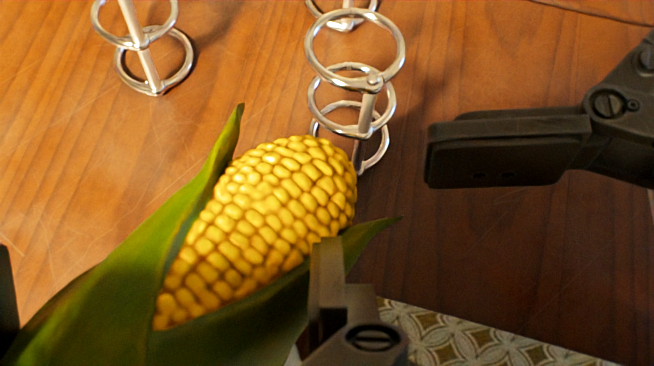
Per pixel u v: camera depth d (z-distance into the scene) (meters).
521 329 0.234
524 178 0.163
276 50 0.275
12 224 0.237
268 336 0.134
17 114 0.255
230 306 0.129
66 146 0.251
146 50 0.235
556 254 0.246
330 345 0.092
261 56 0.273
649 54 0.152
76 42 0.270
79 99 0.259
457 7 0.290
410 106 0.268
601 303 0.240
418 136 0.263
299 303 0.140
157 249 0.132
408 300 0.235
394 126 0.264
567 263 0.245
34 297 0.227
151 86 0.255
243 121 0.260
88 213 0.240
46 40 0.269
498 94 0.273
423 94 0.271
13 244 0.234
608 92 0.148
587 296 0.240
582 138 0.144
